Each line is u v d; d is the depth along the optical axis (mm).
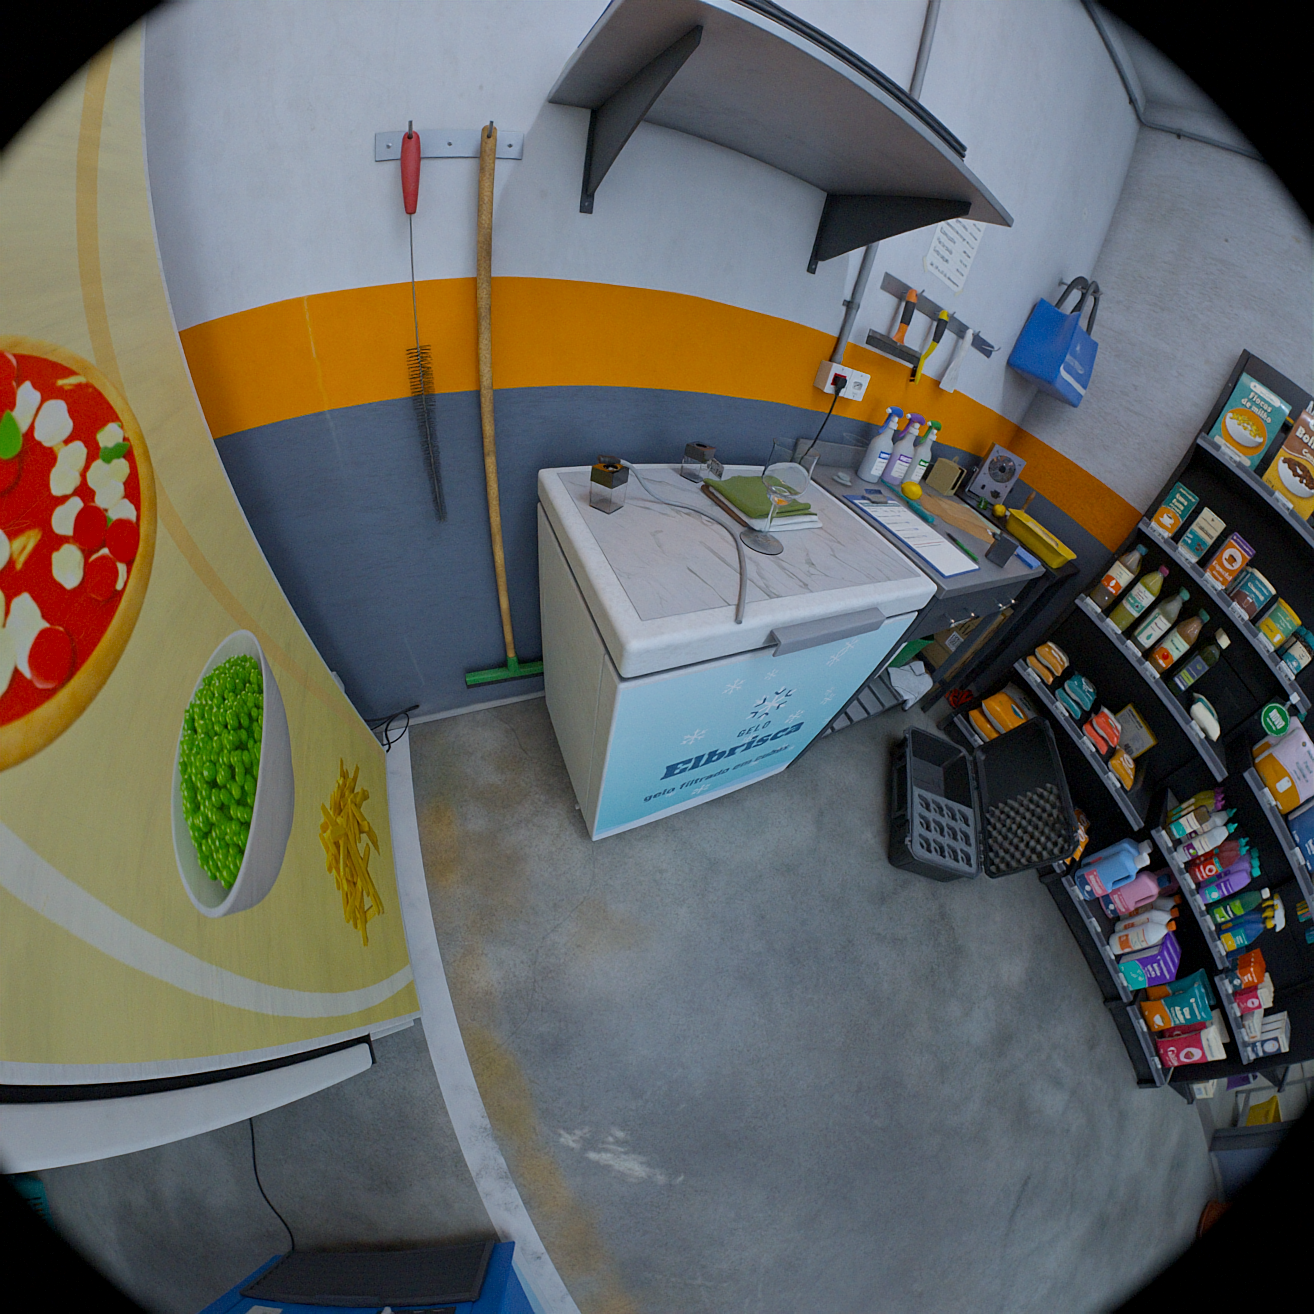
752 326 672
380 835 833
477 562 902
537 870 1020
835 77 139
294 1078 239
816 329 706
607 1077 688
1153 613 681
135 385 198
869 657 767
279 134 165
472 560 893
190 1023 160
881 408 934
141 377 204
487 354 538
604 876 1034
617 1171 526
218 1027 187
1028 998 768
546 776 1210
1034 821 885
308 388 480
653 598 489
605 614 480
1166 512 582
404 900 898
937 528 885
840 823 1208
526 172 353
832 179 387
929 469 1180
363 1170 412
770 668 613
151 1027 121
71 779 139
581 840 1094
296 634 631
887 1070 688
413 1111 552
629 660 453
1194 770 673
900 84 235
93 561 181
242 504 555
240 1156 313
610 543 557
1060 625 1204
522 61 202
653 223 470
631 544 562
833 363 747
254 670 468
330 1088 531
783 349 731
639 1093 666
